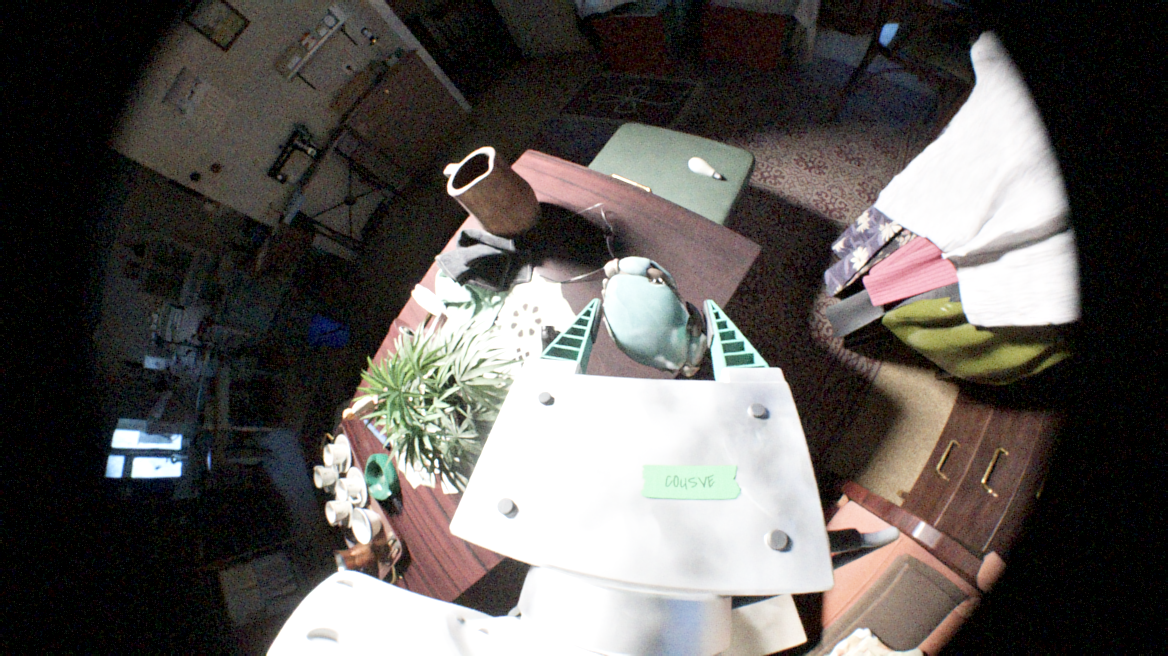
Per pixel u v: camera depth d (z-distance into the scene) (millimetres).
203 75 561
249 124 923
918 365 576
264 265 1192
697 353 162
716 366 134
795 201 904
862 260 491
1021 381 236
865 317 536
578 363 137
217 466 1871
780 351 798
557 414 101
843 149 863
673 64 1321
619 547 61
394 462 510
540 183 579
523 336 478
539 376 118
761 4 776
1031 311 119
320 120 1269
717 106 1170
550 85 1765
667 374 377
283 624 691
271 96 937
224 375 1614
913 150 712
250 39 647
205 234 1818
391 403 270
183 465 1512
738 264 382
